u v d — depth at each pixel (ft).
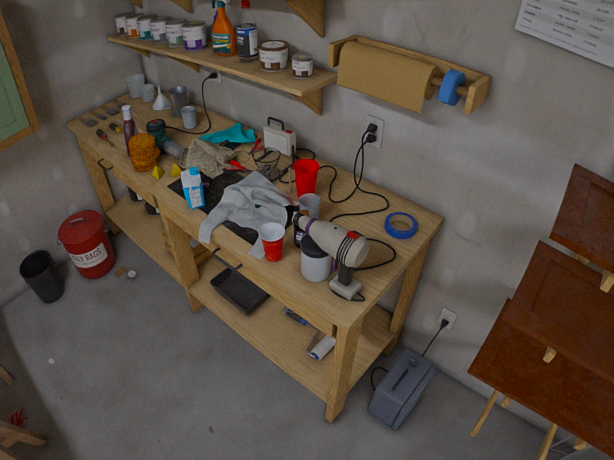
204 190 4.973
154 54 6.975
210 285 6.702
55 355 6.221
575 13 2.493
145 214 8.056
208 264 7.054
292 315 6.169
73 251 6.998
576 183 2.657
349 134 4.954
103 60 6.683
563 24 2.607
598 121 2.818
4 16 4.816
